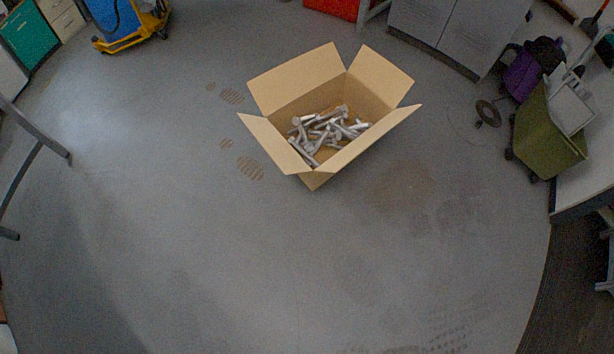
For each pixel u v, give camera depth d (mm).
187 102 914
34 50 1109
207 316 555
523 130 717
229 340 527
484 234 677
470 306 565
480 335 512
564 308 487
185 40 1152
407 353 513
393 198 739
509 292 570
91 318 478
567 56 712
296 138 786
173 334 515
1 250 461
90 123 875
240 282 611
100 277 560
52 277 507
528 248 639
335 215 712
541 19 714
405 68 1041
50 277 504
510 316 527
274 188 748
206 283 602
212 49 1090
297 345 533
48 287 480
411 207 726
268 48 1080
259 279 618
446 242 670
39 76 1224
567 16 533
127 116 886
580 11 467
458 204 730
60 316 439
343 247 668
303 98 734
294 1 1353
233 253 649
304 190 747
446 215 712
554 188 722
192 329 531
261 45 1094
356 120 833
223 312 566
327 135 753
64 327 422
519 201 732
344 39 1131
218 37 1145
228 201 723
